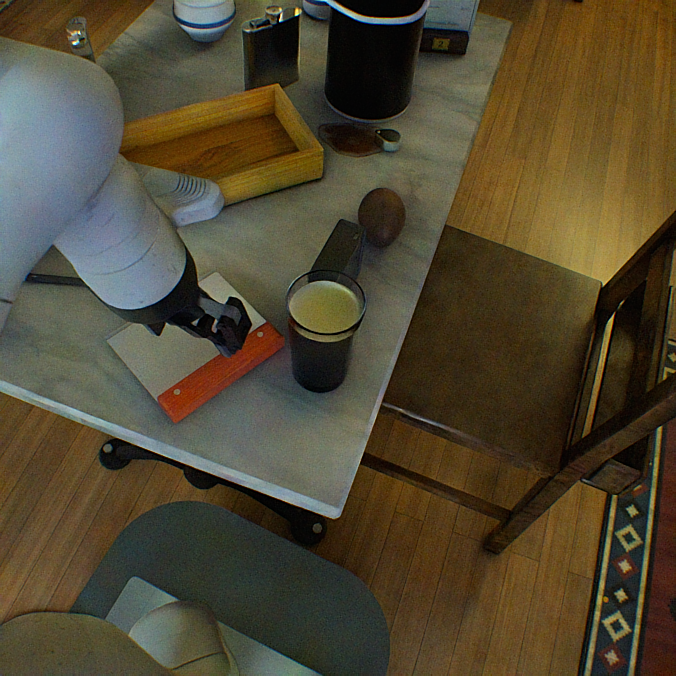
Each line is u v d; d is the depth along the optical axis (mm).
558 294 1145
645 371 857
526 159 2013
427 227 853
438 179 902
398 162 914
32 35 2182
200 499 1370
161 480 1385
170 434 674
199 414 688
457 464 1456
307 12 1086
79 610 959
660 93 2274
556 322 1112
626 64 2353
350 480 666
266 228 831
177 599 971
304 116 952
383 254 823
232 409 694
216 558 1018
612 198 1953
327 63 926
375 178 894
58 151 300
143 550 1015
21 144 288
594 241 1850
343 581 1014
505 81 2222
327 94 959
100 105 309
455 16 1030
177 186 483
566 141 2077
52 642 432
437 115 977
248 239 819
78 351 717
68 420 1440
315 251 817
